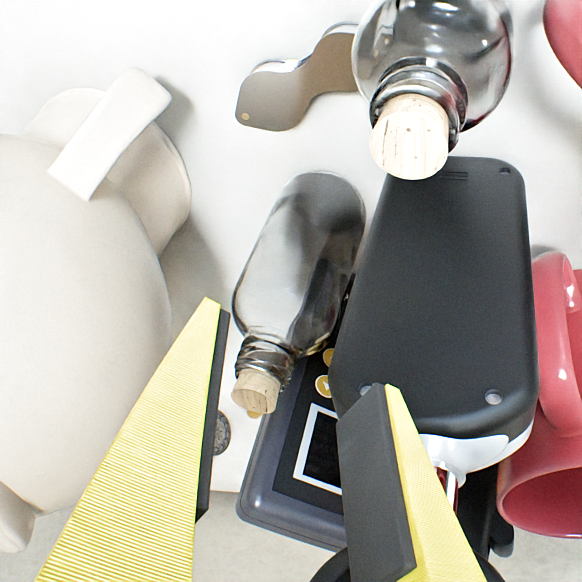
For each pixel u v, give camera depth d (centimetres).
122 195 20.7
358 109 22.4
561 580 37.9
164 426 5.5
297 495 19.0
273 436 20.0
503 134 22.6
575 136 22.4
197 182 25.4
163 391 5.8
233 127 23.3
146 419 5.4
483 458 14.8
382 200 20.9
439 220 20.0
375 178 24.5
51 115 21.0
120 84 18.2
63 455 14.4
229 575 43.4
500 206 20.6
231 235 27.3
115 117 17.8
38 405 13.5
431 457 13.8
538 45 20.2
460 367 15.4
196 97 22.5
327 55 19.8
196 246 28.0
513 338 16.2
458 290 17.5
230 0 19.8
